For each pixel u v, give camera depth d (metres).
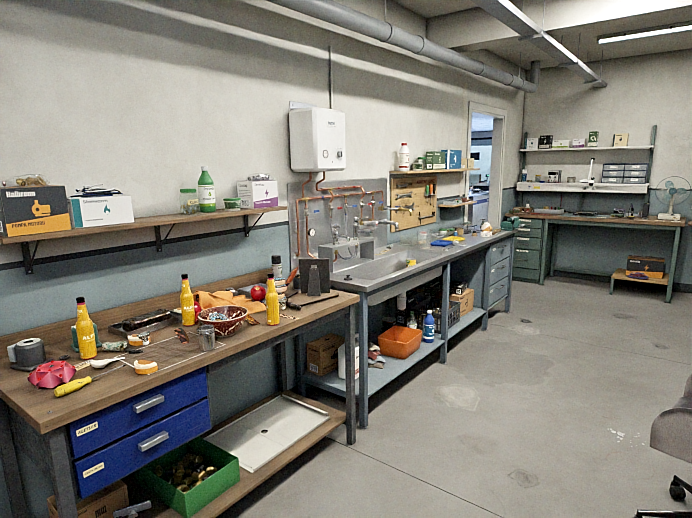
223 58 2.261
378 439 2.595
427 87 3.936
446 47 3.726
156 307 2.113
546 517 2.008
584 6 3.094
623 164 5.469
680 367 3.436
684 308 4.794
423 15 3.698
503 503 2.094
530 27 3.013
